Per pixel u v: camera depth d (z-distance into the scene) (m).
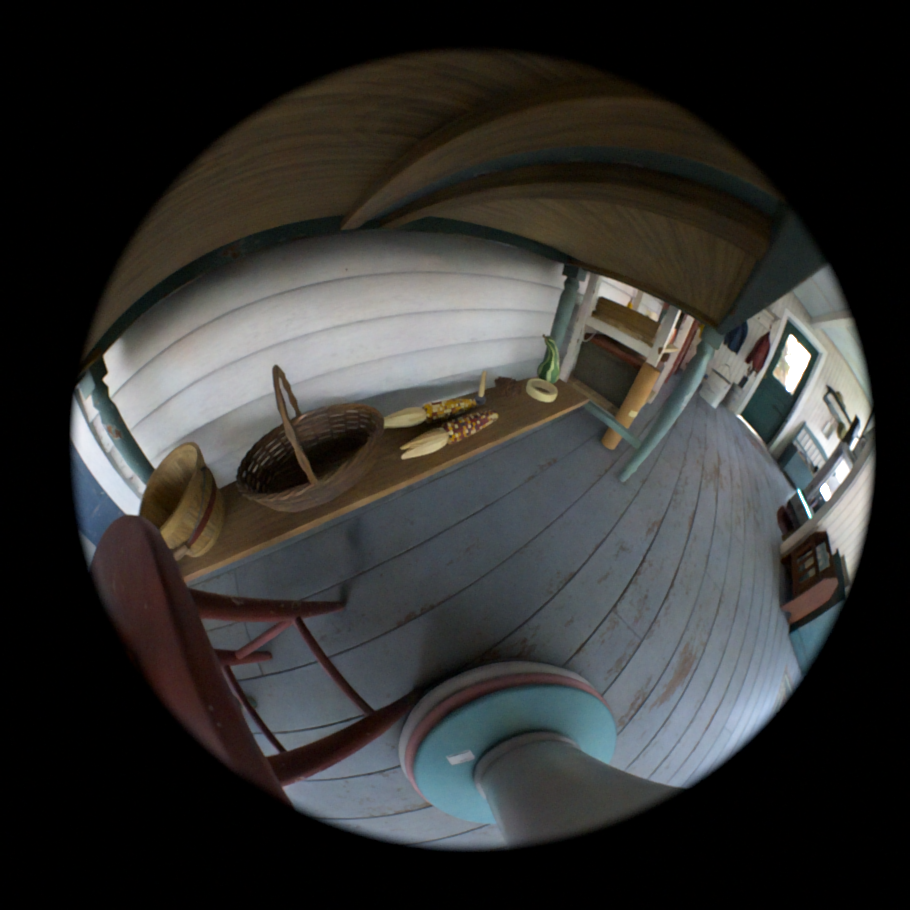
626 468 0.694
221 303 0.196
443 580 0.459
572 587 0.466
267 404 0.407
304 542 0.451
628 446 0.892
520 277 0.592
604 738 0.115
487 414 0.526
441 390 0.746
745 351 1.568
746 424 1.935
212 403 0.290
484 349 0.738
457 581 0.461
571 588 0.465
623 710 0.211
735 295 0.097
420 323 0.543
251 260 0.193
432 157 0.052
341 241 0.289
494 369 0.836
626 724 0.176
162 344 0.120
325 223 0.198
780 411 1.283
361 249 0.325
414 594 0.426
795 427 0.998
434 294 0.502
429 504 0.594
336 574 0.420
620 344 0.823
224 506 0.267
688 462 0.890
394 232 0.337
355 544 0.482
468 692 0.219
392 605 0.400
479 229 0.350
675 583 0.452
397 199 0.122
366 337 0.479
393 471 0.422
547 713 0.174
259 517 0.295
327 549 0.456
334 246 0.288
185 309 0.135
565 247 0.359
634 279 0.405
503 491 0.654
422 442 0.428
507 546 0.536
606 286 0.869
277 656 0.235
